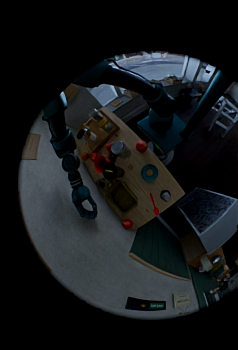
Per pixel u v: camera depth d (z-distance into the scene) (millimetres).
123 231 451
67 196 243
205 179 1233
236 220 427
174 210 1323
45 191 122
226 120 995
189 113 1096
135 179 497
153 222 945
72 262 82
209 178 1225
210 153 1172
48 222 89
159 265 397
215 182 1223
